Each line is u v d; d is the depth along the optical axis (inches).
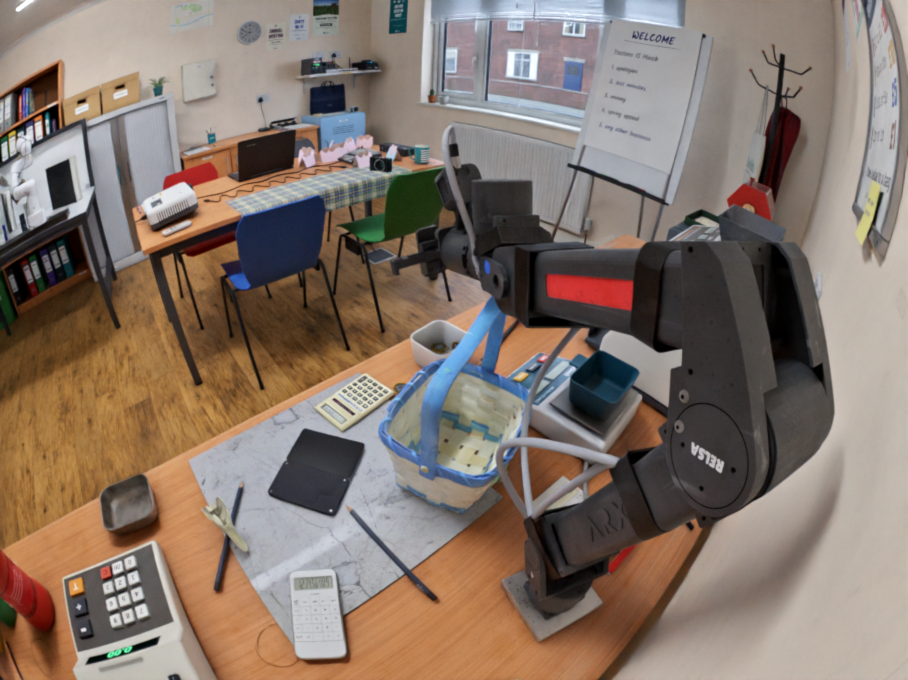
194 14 92.28
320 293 96.19
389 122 160.25
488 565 18.30
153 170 101.41
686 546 18.48
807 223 66.58
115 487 17.87
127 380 67.88
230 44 109.37
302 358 77.22
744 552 11.26
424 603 16.55
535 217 15.65
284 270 64.51
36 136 65.21
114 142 86.40
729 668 5.56
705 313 5.83
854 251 14.39
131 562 14.17
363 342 82.04
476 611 16.30
